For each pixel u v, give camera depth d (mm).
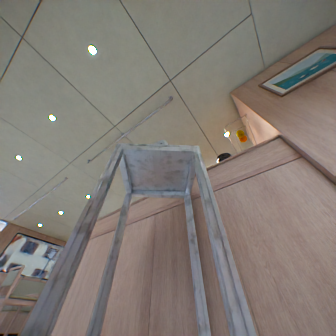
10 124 1842
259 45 1308
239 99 1364
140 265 925
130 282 890
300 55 1220
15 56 1370
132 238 1125
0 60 1391
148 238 1027
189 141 1990
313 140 716
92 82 1515
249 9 1155
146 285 817
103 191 517
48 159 2229
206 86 1532
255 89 1307
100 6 1151
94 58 1378
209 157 2175
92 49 1323
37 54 1359
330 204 569
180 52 1343
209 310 588
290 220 614
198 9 1158
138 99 1626
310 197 622
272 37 1266
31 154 2166
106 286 598
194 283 617
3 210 3254
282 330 453
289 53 1339
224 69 1429
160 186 976
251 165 896
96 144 2036
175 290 711
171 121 1798
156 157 808
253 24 1213
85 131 1900
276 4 1135
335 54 977
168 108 1691
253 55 1353
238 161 976
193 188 1069
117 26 1228
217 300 593
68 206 3112
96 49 1328
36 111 1726
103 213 3292
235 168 955
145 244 1009
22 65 1418
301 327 436
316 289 463
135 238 1105
